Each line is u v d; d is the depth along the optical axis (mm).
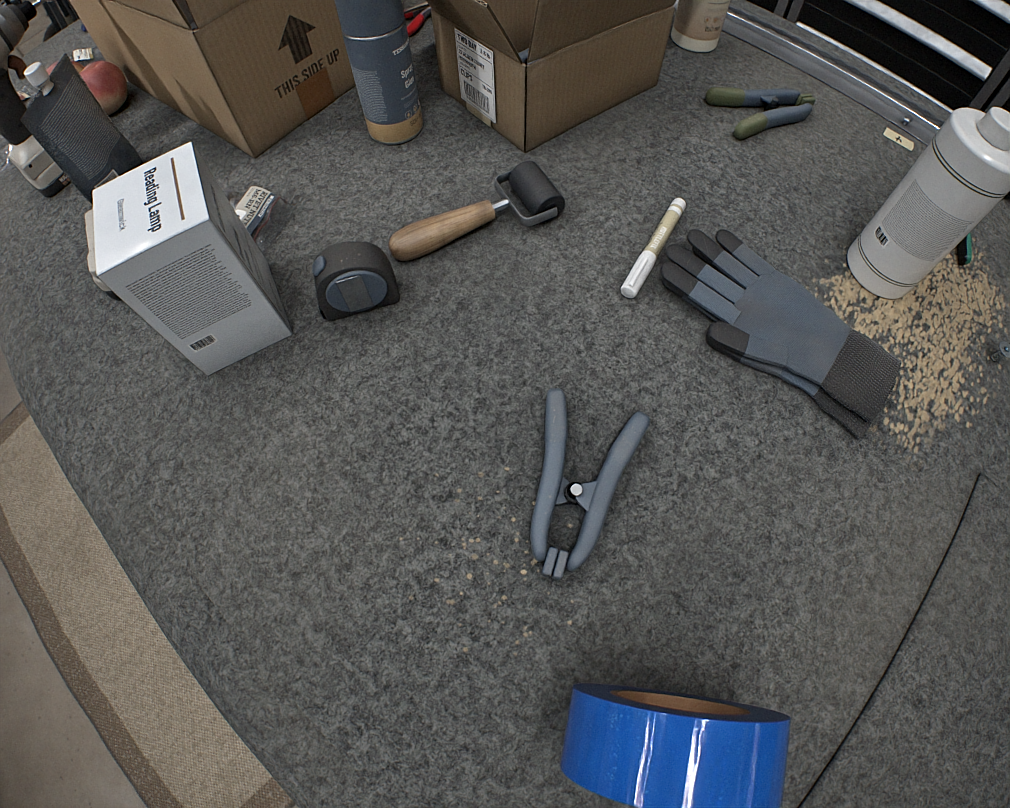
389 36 454
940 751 308
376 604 371
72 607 1062
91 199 498
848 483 407
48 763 903
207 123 580
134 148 542
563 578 379
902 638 352
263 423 431
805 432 427
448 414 434
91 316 480
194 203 328
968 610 353
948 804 290
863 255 474
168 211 326
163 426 429
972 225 375
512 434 427
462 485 409
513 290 487
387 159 564
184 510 397
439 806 312
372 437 426
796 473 412
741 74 645
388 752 327
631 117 596
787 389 444
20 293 497
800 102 601
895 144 596
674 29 659
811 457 417
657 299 483
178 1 677
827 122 607
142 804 889
